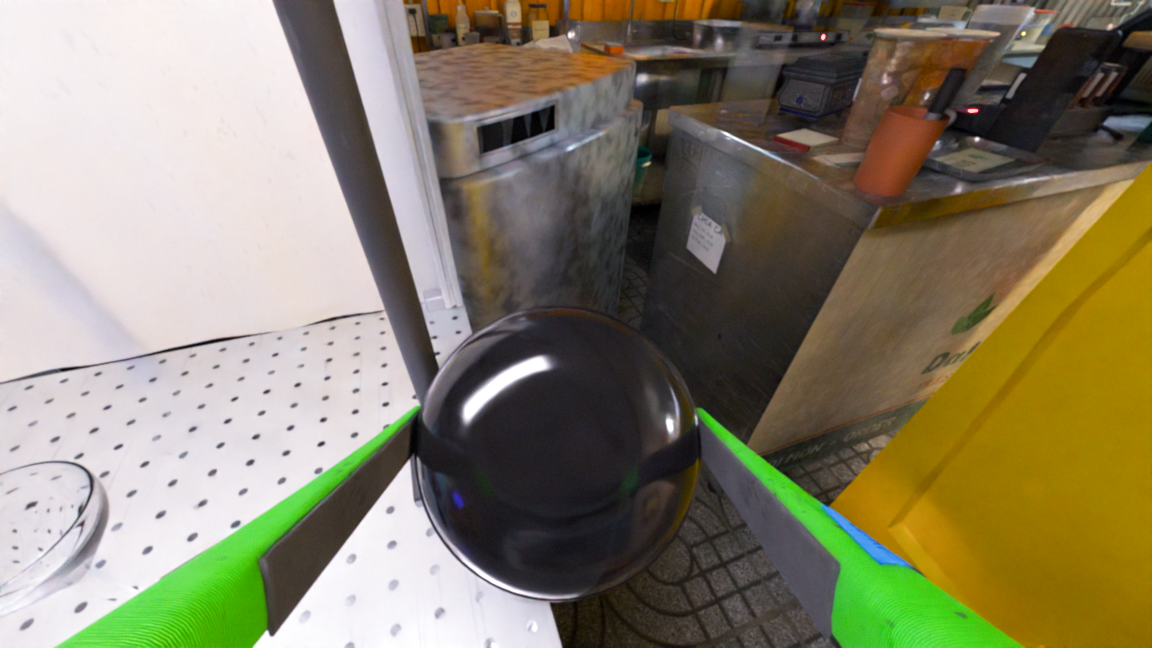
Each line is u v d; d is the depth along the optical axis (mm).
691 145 887
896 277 682
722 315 912
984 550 630
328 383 376
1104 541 497
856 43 2293
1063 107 644
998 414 581
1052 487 536
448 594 251
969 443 624
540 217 837
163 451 322
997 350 552
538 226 844
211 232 351
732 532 1123
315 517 76
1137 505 465
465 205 691
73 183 306
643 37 2337
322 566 79
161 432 335
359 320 444
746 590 1018
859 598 60
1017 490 575
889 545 770
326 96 143
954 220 632
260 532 69
